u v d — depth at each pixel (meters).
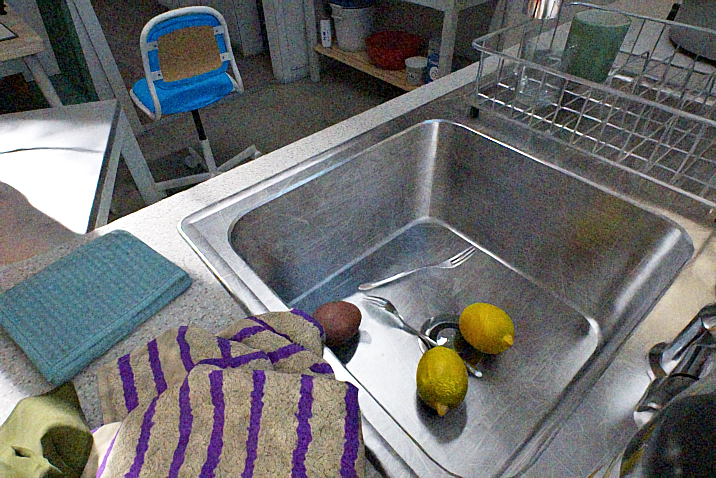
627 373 0.333
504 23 2.099
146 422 0.278
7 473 0.264
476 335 0.521
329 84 2.836
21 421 0.305
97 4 4.309
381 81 2.858
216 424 0.268
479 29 2.217
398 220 0.713
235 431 0.260
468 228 0.706
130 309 0.373
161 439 0.274
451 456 0.465
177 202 0.503
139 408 0.287
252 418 0.257
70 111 0.735
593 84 0.493
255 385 0.262
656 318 0.370
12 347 0.362
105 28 3.754
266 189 0.515
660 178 0.529
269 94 2.740
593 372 0.389
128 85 2.873
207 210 0.485
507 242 0.655
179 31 1.386
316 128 2.411
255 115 2.535
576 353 0.555
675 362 0.313
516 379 0.530
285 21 2.623
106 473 0.271
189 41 1.435
